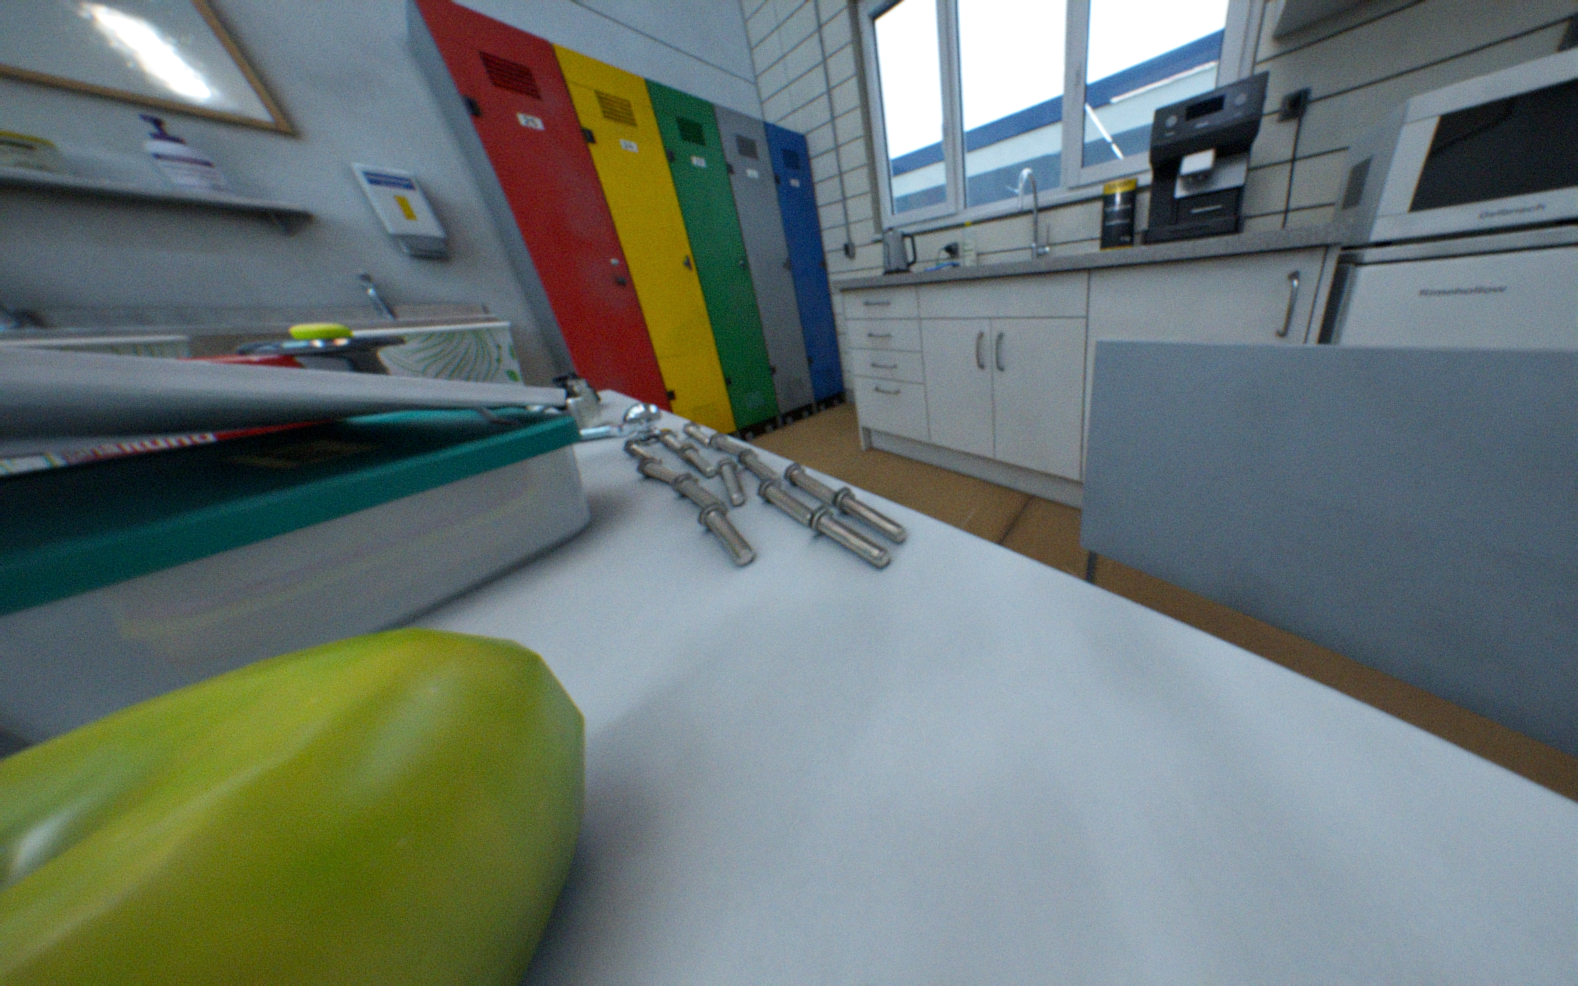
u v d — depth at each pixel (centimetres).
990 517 143.0
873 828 9.0
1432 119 77.1
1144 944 7.4
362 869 5.5
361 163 154.4
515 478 21.1
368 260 156.4
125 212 131.0
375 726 6.0
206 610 15.5
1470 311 73.5
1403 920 7.7
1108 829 8.7
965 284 141.2
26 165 119.4
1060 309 121.9
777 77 253.3
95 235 129.1
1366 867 8.2
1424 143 78.2
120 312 130.9
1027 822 8.9
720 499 23.9
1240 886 8.0
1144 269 104.8
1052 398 132.0
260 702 6.3
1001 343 138.6
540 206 156.8
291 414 17.9
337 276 152.4
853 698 11.7
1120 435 33.4
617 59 207.1
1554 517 20.7
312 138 148.0
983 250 195.0
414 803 5.9
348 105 152.3
